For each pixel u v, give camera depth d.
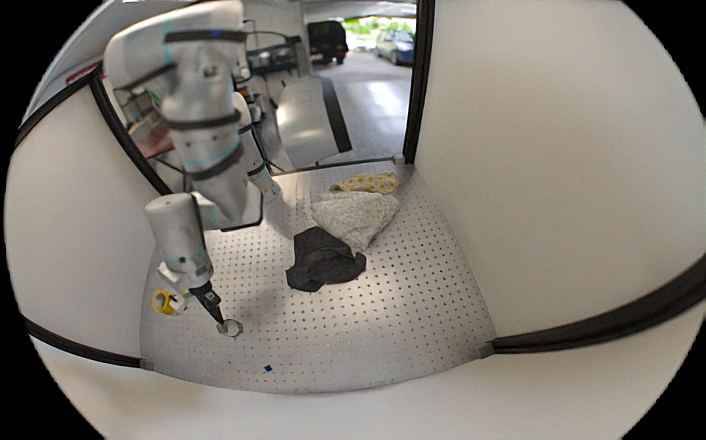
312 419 0.191
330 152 1.453
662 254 0.068
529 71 0.209
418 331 0.461
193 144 0.217
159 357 0.351
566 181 0.225
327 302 0.516
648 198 0.091
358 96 3.455
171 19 0.073
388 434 0.129
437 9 0.313
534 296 0.314
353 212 0.618
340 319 0.487
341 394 0.336
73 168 0.208
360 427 0.157
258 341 0.440
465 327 0.457
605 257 0.165
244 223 0.405
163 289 0.506
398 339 0.451
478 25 0.243
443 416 0.148
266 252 0.609
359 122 2.721
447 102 0.487
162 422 0.066
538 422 0.060
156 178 0.633
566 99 0.172
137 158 0.501
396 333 0.461
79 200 0.248
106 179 0.370
